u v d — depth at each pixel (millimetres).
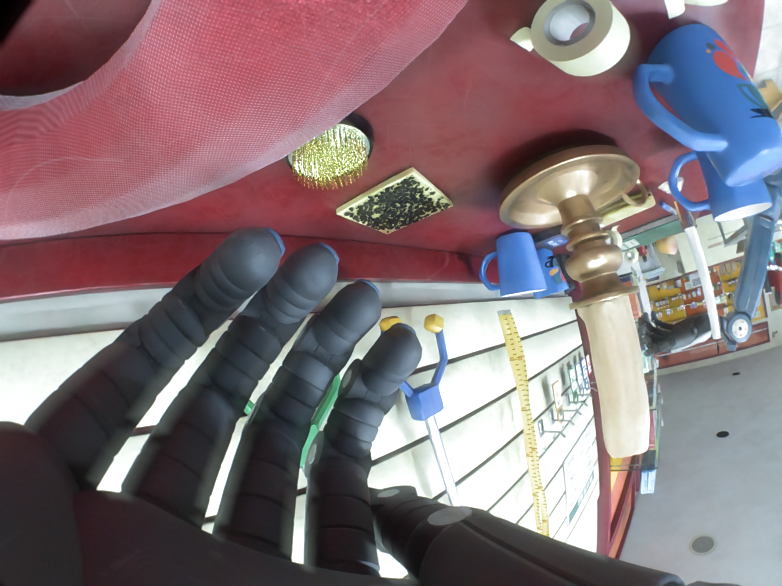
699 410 2827
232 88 64
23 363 72
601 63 87
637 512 1702
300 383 101
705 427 2352
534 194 314
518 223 365
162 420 56
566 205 290
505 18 100
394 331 111
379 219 331
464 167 268
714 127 94
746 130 71
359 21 56
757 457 1254
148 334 53
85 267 142
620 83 146
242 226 268
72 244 129
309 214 291
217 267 60
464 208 366
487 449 478
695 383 3770
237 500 59
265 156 114
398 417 367
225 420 72
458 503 346
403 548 66
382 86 100
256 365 87
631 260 801
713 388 3184
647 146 236
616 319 259
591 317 281
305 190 245
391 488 113
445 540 52
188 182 100
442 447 352
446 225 412
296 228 313
